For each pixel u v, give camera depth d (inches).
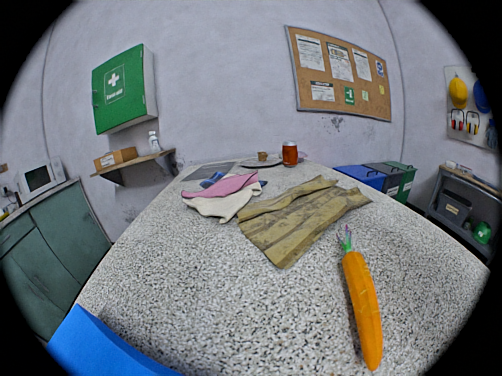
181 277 6.42
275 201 12.66
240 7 19.09
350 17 18.89
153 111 27.04
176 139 33.26
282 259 6.81
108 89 19.10
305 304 4.54
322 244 7.57
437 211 22.50
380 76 28.93
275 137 36.39
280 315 4.31
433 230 4.90
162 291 5.48
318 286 5.19
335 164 41.73
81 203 30.72
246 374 2.19
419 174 35.52
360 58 26.44
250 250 8.08
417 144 33.78
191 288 5.81
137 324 3.51
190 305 4.92
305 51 26.25
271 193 15.02
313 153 39.39
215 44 24.29
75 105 21.10
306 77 29.70
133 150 29.88
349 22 20.19
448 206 17.67
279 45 25.79
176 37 21.45
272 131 35.67
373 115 35.30
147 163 34.34
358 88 31.24
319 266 6.22
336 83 30.59
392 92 32.02
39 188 14.75
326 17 20.37
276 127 35.34
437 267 2.75
